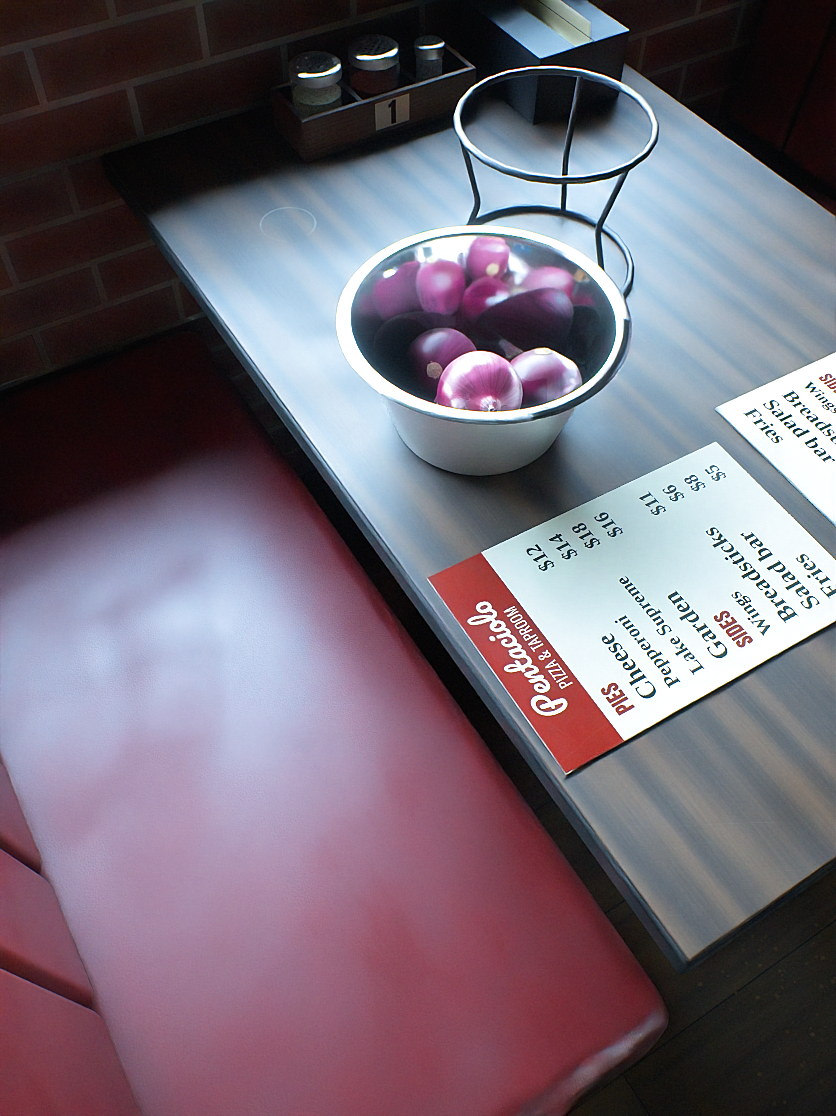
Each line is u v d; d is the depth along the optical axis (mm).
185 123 1332
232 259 1175
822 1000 1412
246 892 1033
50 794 1093
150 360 1491
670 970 1433
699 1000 1410
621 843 769
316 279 1155
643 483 977
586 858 1527
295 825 1075
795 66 1701
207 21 1253
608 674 852
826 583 910
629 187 1267
